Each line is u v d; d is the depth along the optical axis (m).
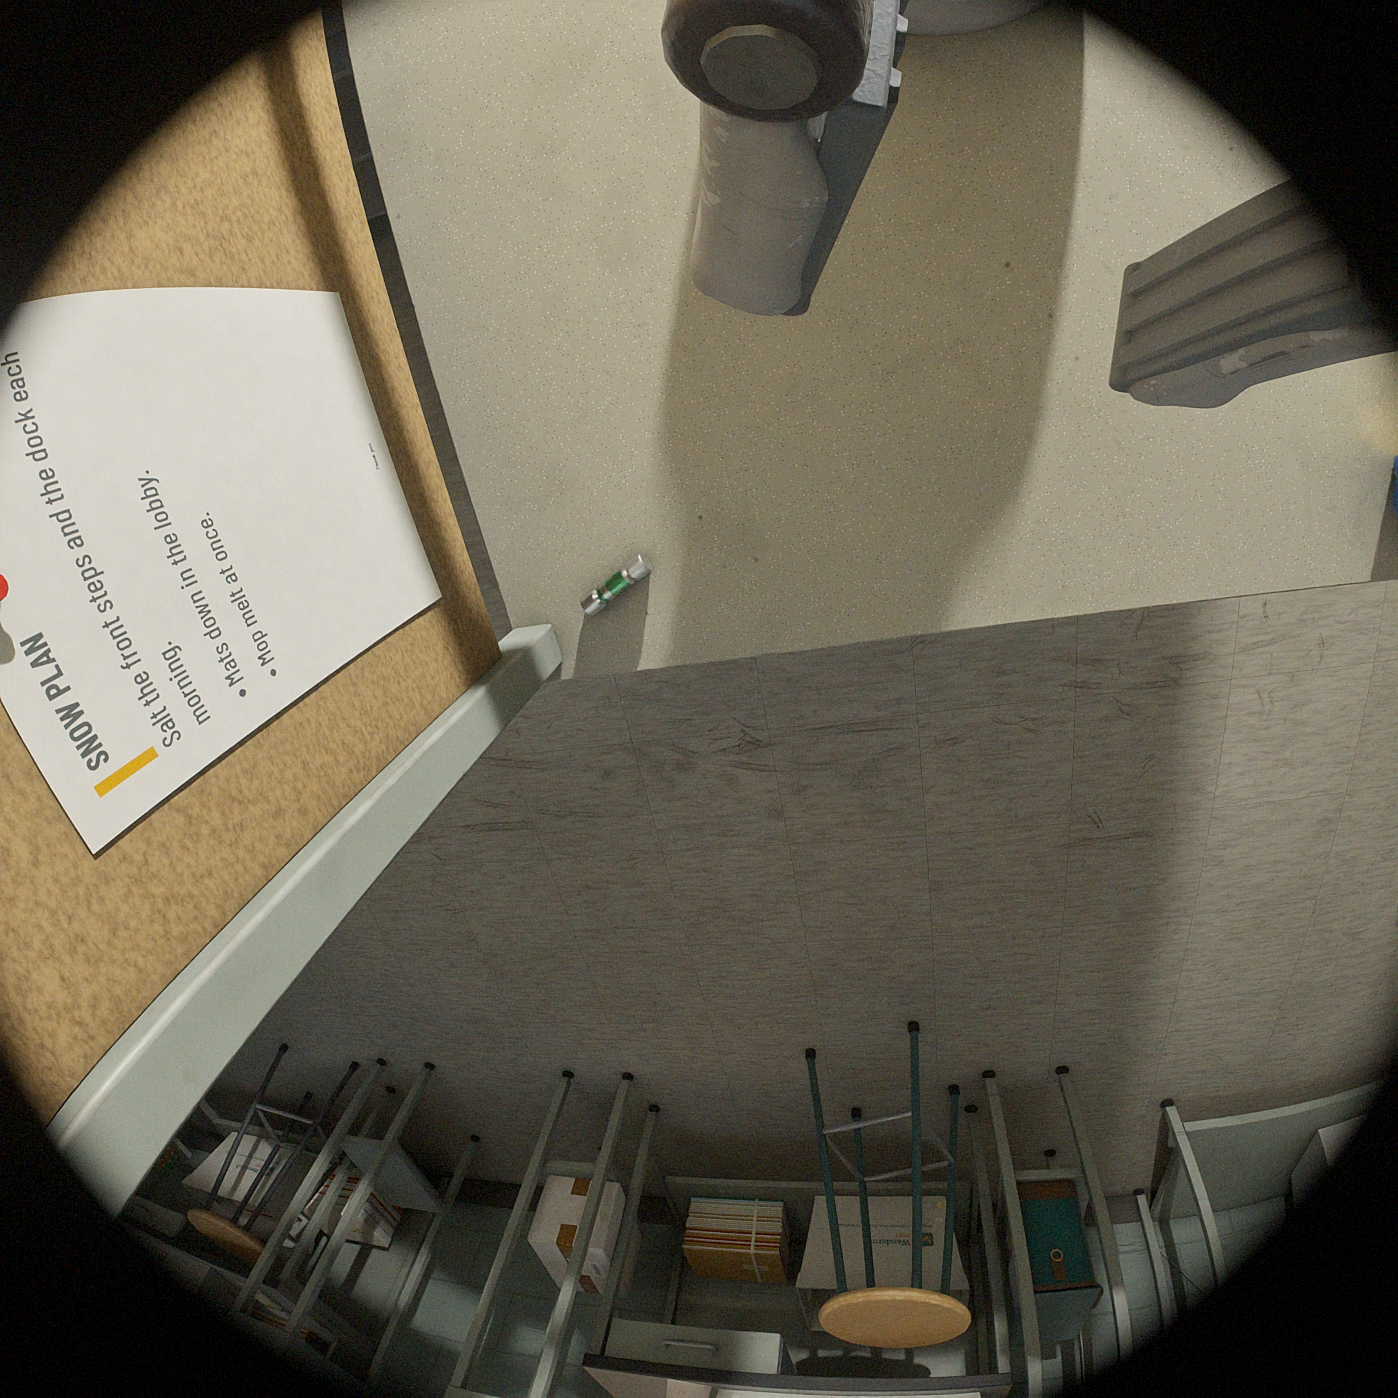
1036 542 0.391
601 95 0.323
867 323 0.355
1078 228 0.317
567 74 0.320
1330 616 1.145
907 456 0.382
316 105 0.273
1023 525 0.388
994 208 0.320
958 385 0.361
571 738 1.526
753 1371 1.364
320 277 0.279
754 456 0.395
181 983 0.185
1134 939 1.532
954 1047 1.776
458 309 0.383
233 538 0.227
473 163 0.346
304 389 0.265
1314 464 0.343
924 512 0.394
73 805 0.164
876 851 1.531
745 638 0.446
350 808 0.268
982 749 1.380
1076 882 1.486
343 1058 2.291
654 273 0.360
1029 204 0.317
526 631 0.454
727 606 0.438
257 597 0.236
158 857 0.188
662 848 1.624
